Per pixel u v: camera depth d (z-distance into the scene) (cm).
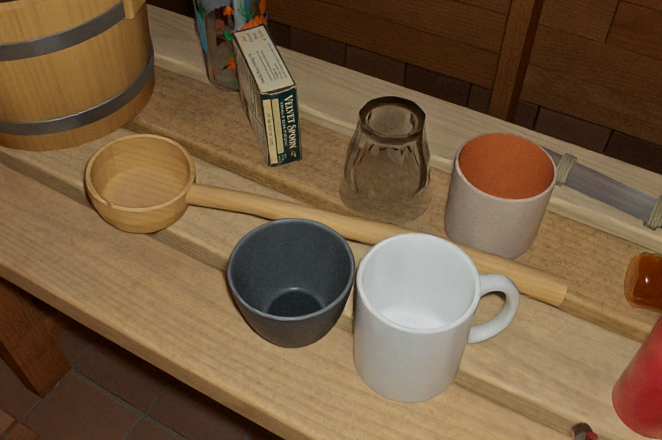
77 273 54.1
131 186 59.3
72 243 56.3
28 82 57.1
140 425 95.2
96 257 55.3
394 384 44.5
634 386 42.7
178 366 49.1
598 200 59.7
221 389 47.7
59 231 57.2
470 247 51.6
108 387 99.3
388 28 140.4
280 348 49.4
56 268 54.5
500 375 47.8
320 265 50.6
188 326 50.7
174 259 55.1
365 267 43.3
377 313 40.2
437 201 59.6
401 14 136.4
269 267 50.8
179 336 50.1
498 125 66.8
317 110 68.5
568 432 47.0
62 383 99.7
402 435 44.8
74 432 94.4
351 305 52.0
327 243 49.0
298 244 50.2
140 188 59.3
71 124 61.8
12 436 92.7
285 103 57.3
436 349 40.9
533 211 49.9
